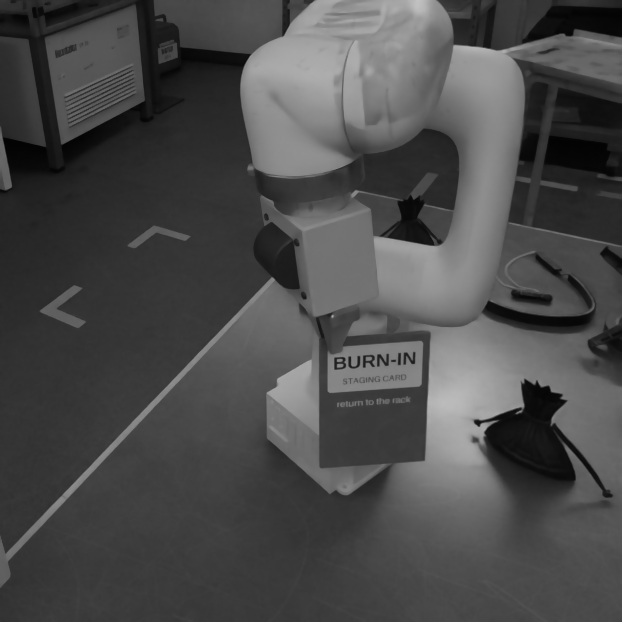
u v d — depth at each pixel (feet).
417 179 10.647
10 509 5.968
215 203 10.597
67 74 11.861
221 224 10.004
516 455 2.560
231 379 3.146
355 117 1.405
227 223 10.013
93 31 12.153
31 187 11.766
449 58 1.611
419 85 1.386
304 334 3.376
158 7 17.555
